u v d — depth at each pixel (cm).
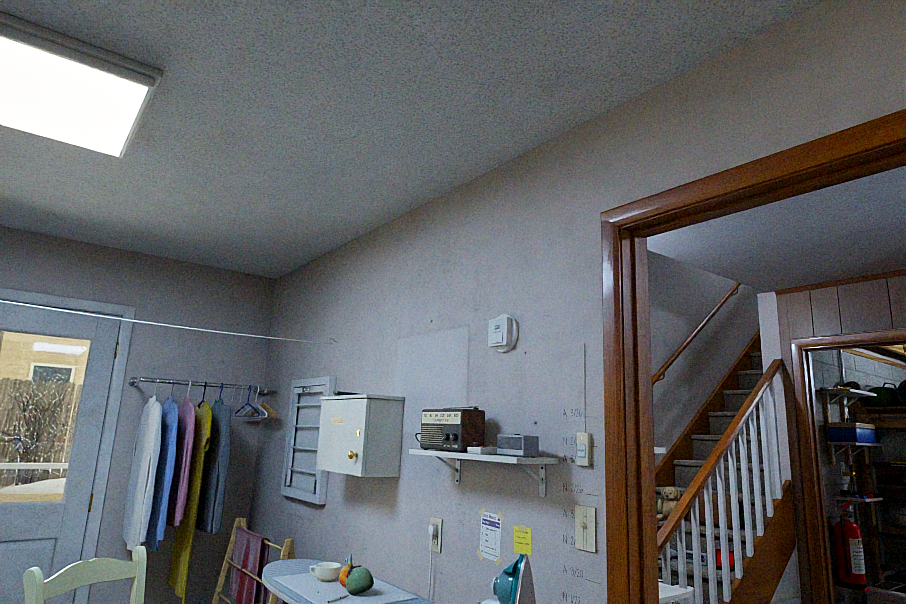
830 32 128.6
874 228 264.0
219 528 301.3
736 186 139.1
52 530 301.2
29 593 178.1
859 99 121.7
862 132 118.8
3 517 290.1
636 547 149.1
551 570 166.0
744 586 302.3
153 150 215.0
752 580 307.9
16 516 293.2
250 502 363.1
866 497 372.3
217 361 363.7
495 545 185.4
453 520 204.1
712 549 290.0
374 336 271.6
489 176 220.5
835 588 365.2
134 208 274.4
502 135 194.7
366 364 273.3
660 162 159.1
